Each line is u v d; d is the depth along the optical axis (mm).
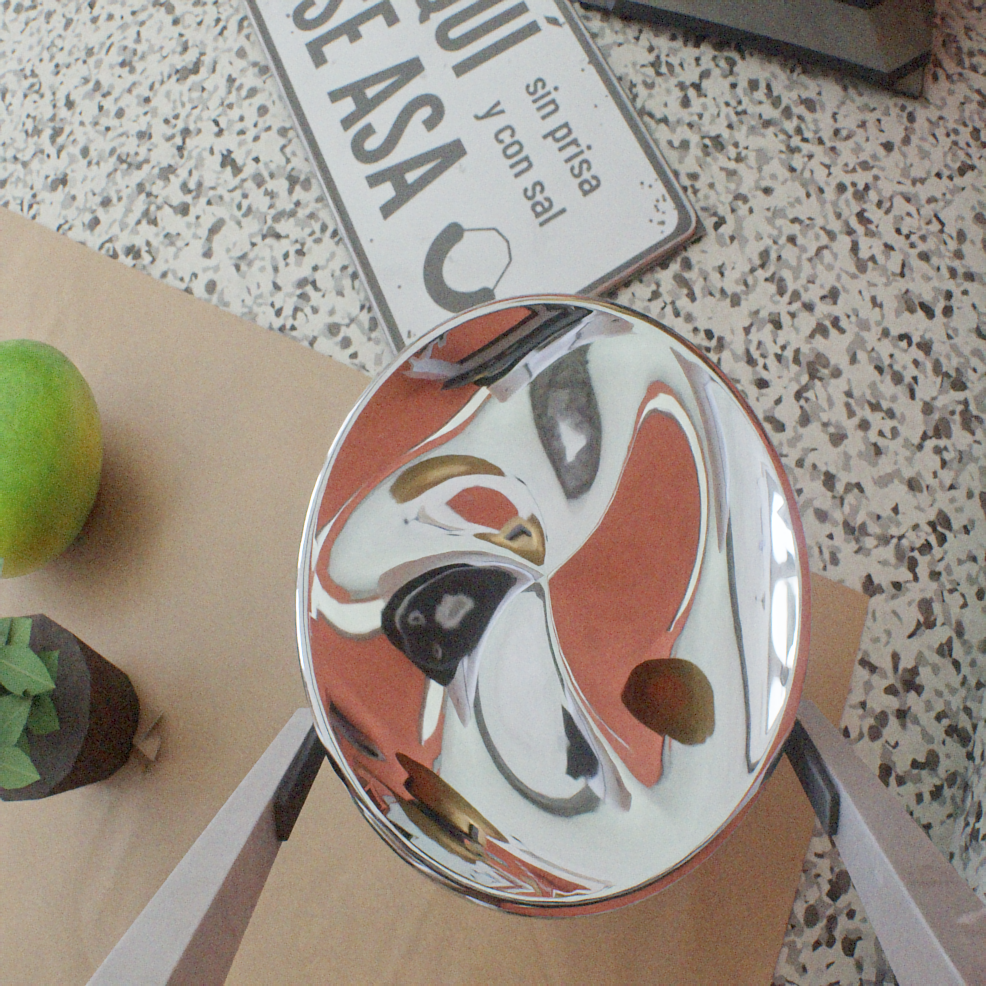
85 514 304
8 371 279
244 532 324
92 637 318
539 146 360
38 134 389
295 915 286
